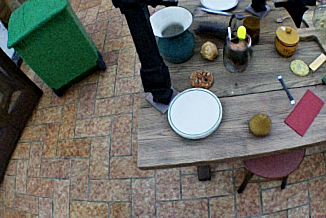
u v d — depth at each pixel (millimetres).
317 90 737
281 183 1238
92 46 1778
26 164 1758
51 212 1519
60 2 1331
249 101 780
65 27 1472
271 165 951
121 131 1711
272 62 828
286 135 698
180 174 1486
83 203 1514
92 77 2009
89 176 1600
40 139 1840
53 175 1660
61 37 1516
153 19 830
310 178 1269
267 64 829
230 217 1292
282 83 775
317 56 797
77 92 1972
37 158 1760
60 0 1347
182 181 1461
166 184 1473
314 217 1139
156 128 808
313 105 714
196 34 961
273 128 719
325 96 719
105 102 1857
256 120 673
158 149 772
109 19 2339
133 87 1864
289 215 1200
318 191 1211
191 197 1402
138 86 1858
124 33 2176
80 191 1560
